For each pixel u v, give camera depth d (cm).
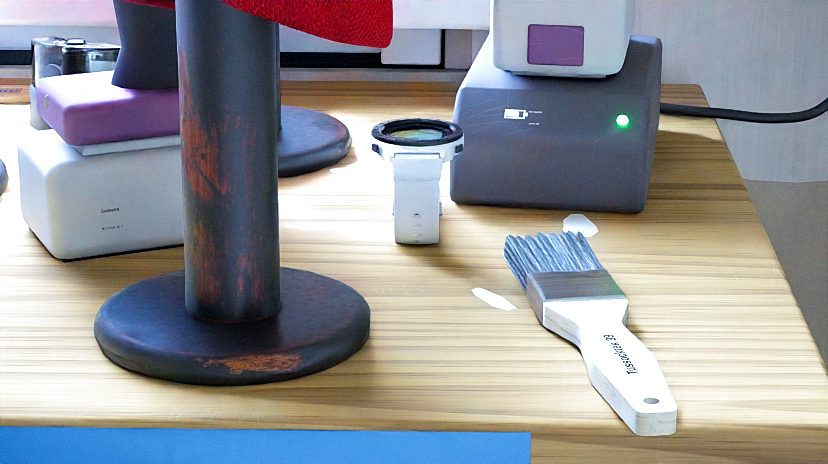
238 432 80.7
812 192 134.1
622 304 89.8
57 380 84.4
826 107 123.5
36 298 93.6
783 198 134.3
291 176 111.5
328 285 91.7
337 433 80.7
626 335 86.3
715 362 86.6
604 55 106.7
